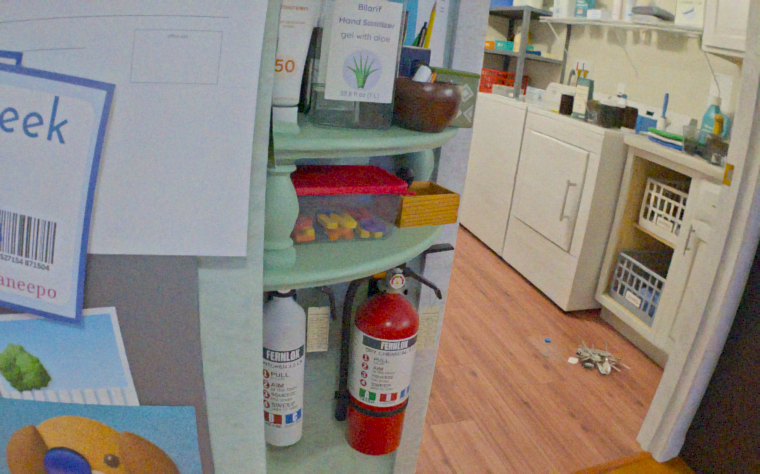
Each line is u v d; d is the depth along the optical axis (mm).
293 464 1051
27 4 203
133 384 300
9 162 225
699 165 1815
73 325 274
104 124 238
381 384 883
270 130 314
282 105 548
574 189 2430
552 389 1926
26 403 278
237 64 256
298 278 551
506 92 3752
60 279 256
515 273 2994
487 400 1829
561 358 2152
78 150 238
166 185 266
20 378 272
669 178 2386
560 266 2564
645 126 2461
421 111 608
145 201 265
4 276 243
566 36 3525
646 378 2040
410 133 614
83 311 273
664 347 2015
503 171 3094
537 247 2761
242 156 274
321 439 1047
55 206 243
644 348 2251
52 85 221
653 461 1536
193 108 256
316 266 577
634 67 2933
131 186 259
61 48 220
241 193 281
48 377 279
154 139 255
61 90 224
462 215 3626
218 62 252
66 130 232
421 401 1067
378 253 635
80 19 218
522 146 2887
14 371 269
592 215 2360
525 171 2843
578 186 2400
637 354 2231
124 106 243
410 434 1093
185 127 259
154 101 248
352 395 922
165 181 265
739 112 1248
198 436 329
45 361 275
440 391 1855
